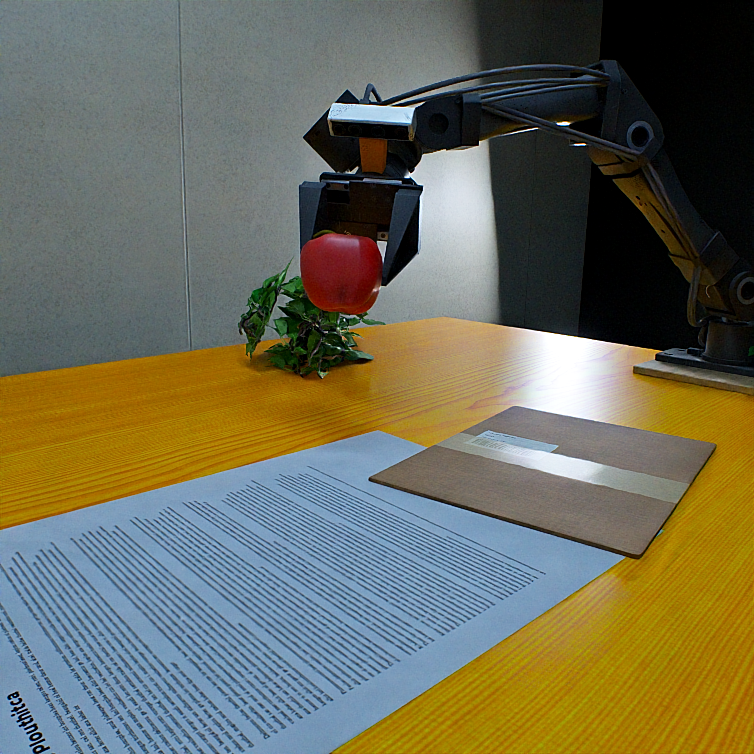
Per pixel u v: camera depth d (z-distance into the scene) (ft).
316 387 2.761
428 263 5.972
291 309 3.314
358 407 2.487
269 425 2.253
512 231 6.802
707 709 0.960
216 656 1.064
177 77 4.029
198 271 4.374
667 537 1.502
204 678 1.011
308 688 0.997
